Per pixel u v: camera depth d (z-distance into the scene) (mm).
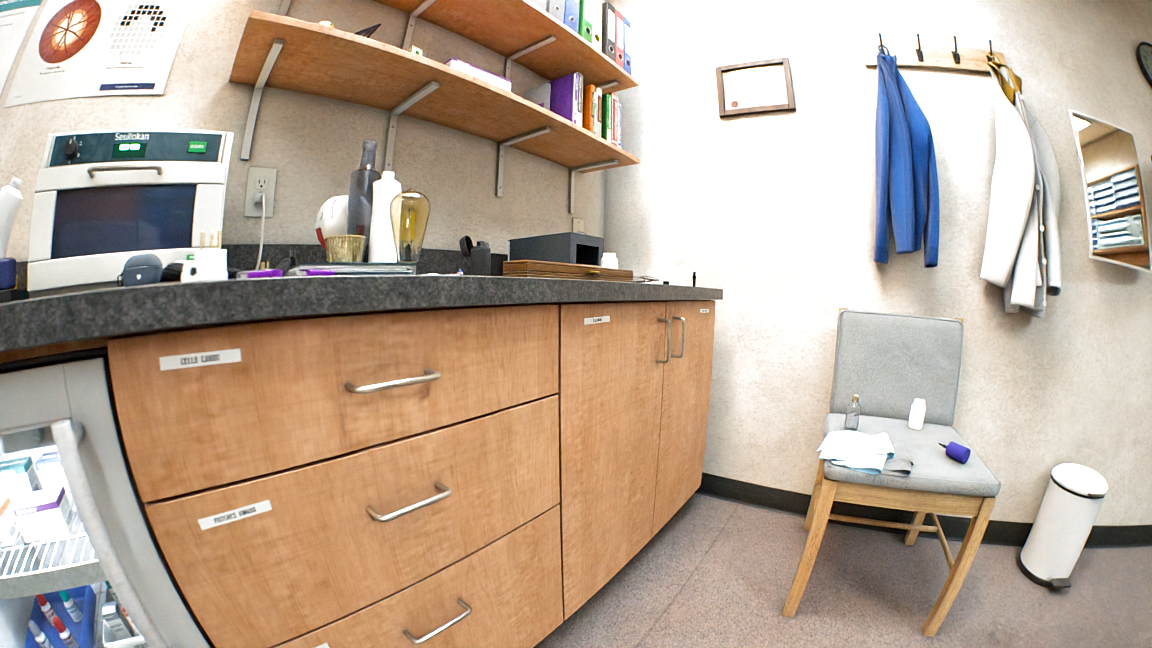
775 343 1341
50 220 141
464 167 1080
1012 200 679
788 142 1208
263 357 293
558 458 691
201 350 239
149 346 194
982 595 638
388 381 415
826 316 1223
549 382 653
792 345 1305
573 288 641
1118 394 510
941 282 966
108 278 246
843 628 725
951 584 577
